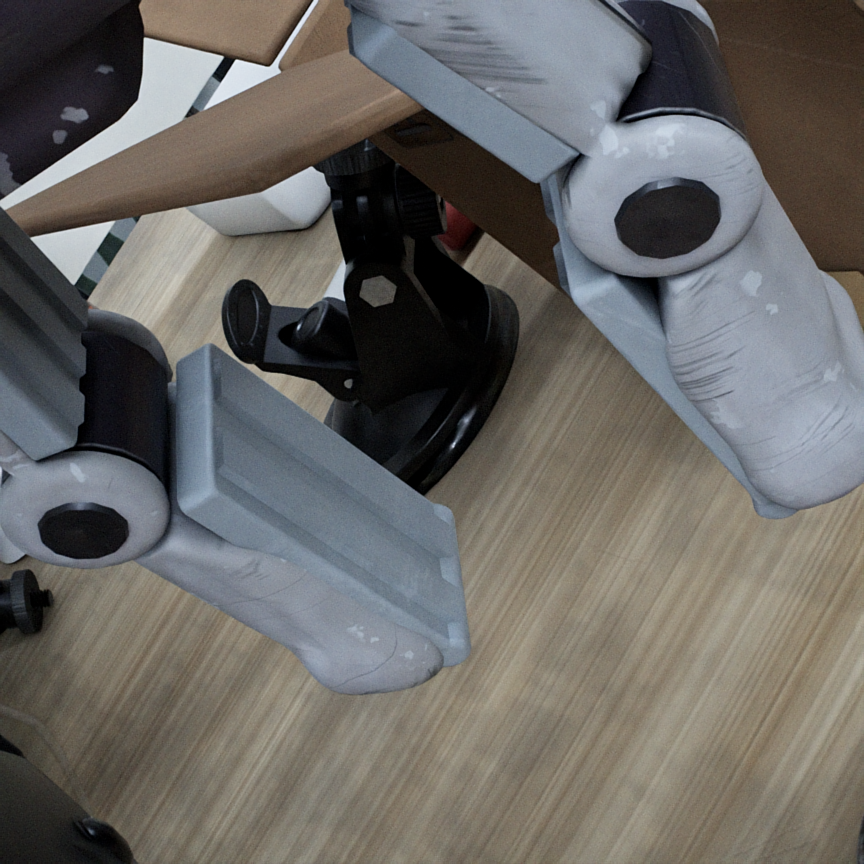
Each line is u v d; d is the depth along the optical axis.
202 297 0.653
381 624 0.143
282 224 0.606
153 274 0.725
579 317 0.413
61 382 0.121
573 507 0.369
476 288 0.444
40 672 0.569
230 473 0.130
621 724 0.315
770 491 0.133
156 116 0.700
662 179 0.105
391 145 0.336
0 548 0.647
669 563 0.331
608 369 0.389
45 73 0.083
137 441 0.127
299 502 0.136
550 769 0.324
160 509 0.128
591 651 0.335
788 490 0.132
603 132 0.103
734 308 0.117
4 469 0.123
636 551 0.342
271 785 0.404
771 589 0.303
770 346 0.121
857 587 0.285
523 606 0.363
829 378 0.125
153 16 0.348
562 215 0.119
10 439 0.120
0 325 0.115
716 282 0.115
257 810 0.403
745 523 0.319
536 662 0.347
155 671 0.494
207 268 0.669
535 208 0.327
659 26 0.110
